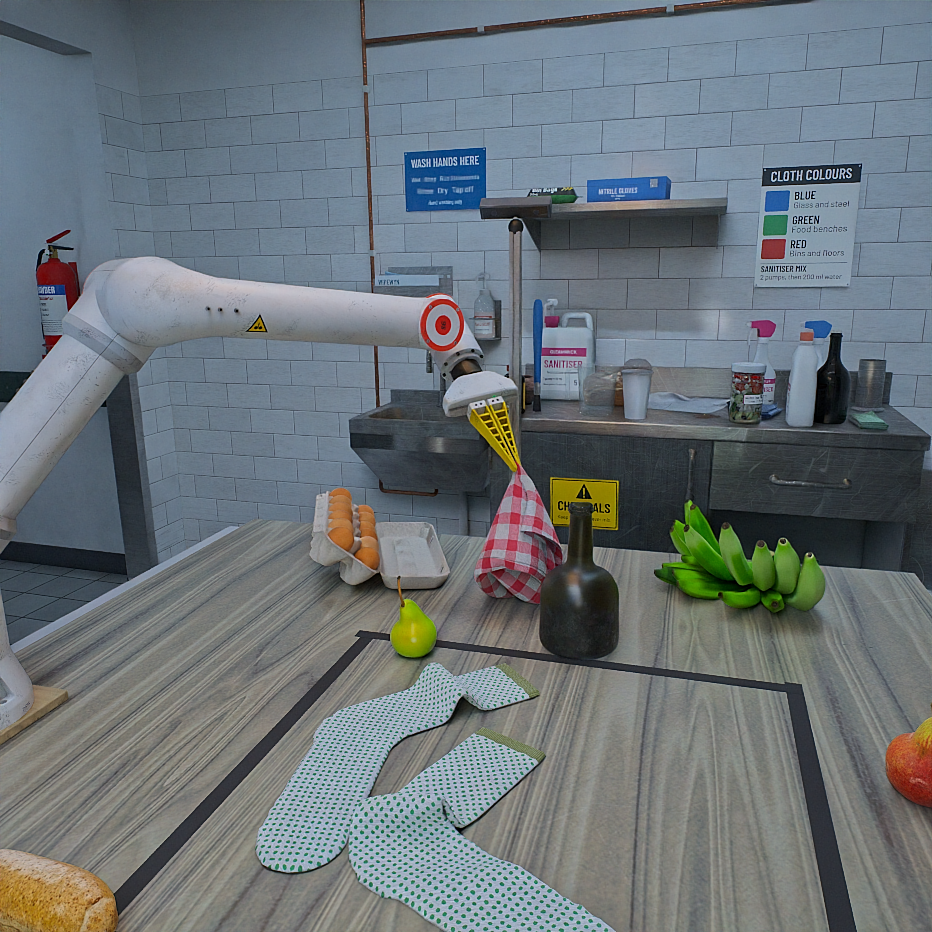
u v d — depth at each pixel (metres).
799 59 2.296
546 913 0.630
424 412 2.801
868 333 2.409
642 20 2.396
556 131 2.545
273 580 1.347
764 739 0.872
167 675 1.028
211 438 3.228
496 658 1.064
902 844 0.710
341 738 0.872
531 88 2.538
